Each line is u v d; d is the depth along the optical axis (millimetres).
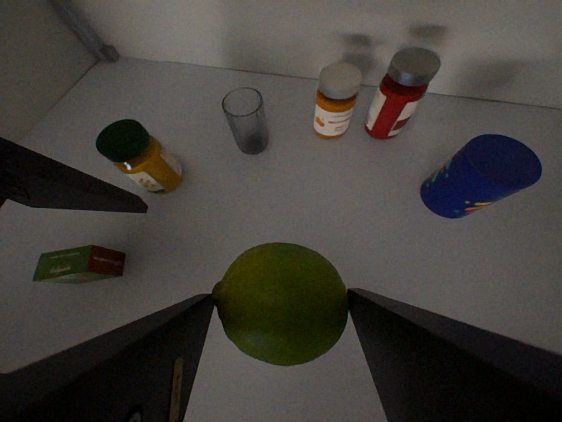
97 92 518
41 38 464
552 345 249
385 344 71
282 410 243
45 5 458
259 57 469
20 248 356
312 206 347
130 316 298
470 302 273
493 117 394
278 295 82
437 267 293
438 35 347
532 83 368
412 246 308
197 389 257
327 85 311
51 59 487
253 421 241
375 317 78
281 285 84
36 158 90
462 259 295
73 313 305
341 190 355
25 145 459
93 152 435
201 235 340
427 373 51
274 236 330
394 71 292
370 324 82
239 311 84
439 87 417
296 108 443
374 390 244
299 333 80
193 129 441
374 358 80
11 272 339
